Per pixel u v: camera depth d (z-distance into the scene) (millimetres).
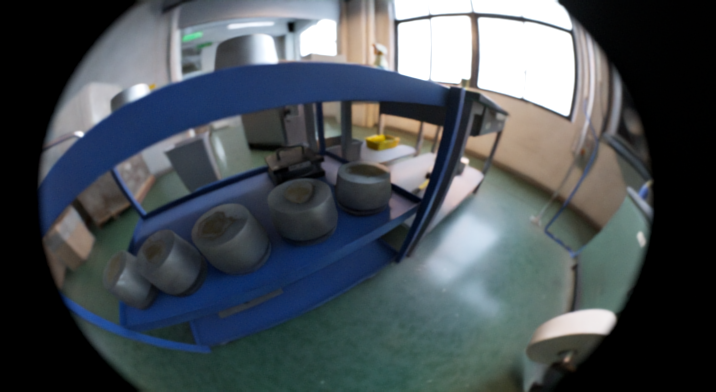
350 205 393
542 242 687
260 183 556
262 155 2017
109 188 688
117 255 127
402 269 722
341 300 602
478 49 1089
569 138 713
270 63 86
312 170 569
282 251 323
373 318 526
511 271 591
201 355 255
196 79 63
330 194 320
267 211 430
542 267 531
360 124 3266
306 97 121
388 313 540
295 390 226
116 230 714
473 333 379
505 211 1018
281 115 1104
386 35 1815
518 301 428
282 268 289
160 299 164
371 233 341
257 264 280
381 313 543
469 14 678
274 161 523
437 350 357
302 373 304
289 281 270
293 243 337
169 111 63
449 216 1017
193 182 1092
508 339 278
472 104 292
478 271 647
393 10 1352
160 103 55
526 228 833
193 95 69
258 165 1749
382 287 649
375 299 601
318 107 598
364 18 1604
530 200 1120
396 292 622
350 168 407
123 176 867
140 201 1148
